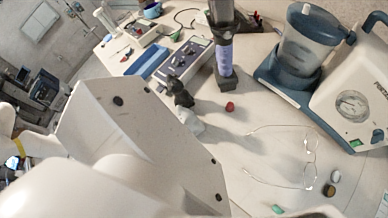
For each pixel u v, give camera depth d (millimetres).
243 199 214
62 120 54
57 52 1967
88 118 52
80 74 2447
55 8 1414
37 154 319
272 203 193
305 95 230
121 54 530
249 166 238
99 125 52
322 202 152
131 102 74
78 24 2006
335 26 109
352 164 152
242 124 277
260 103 284
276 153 232
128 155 55
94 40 2517
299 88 232
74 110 52
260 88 298
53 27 1609
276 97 278
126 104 68
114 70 493
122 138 53
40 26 1337
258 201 203
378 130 75
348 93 109
